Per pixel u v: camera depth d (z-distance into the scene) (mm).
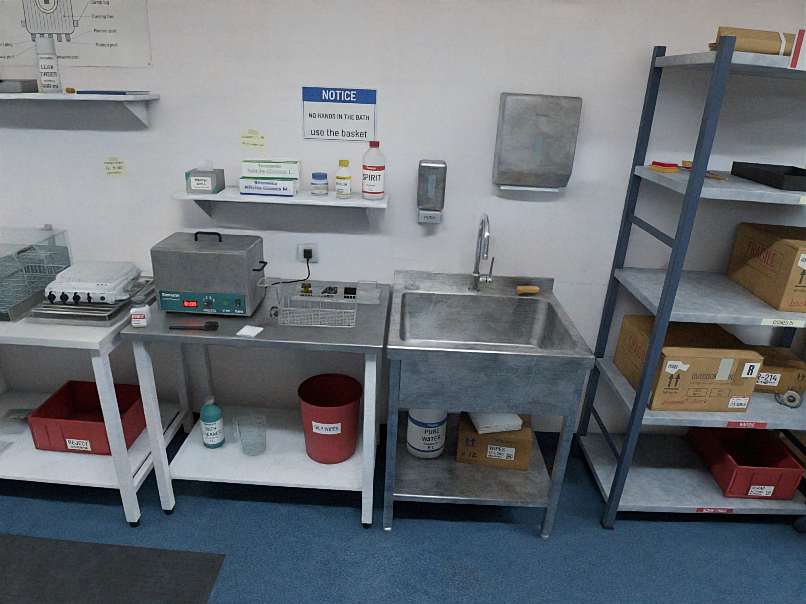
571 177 2140
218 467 2133
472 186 2165
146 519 2090
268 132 2104
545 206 2188
